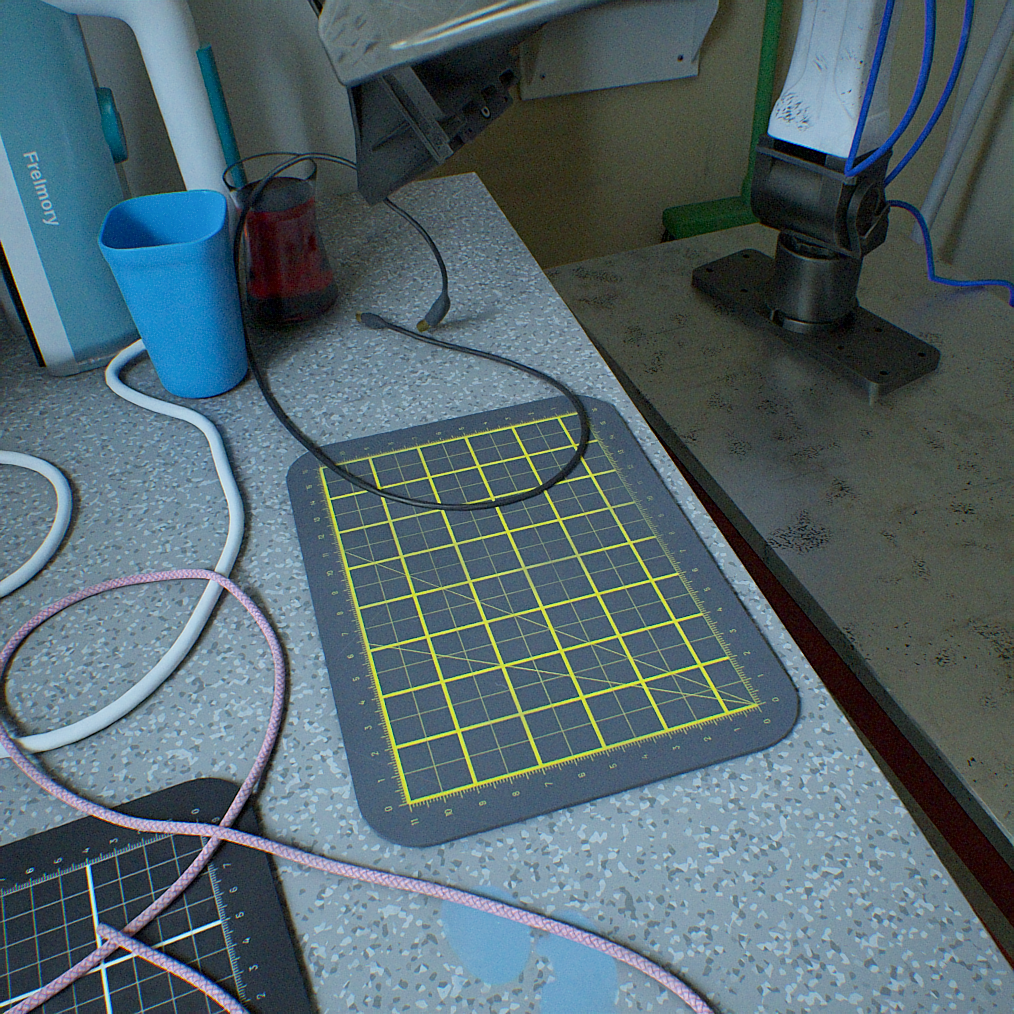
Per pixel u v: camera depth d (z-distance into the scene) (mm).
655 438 534
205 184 594
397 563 467
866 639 543
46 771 392
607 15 1333
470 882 353
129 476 526
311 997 324
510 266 676
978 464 647
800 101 644
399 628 438
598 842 362
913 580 574
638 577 455
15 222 539
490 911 341
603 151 1470
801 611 585
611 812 371
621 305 806
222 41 700
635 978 326
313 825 371
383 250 699
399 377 584
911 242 868
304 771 389
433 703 407
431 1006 321
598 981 325
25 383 595
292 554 479
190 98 560
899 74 1528
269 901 346
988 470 642
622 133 1461
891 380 701
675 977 321
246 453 537
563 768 382
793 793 374
